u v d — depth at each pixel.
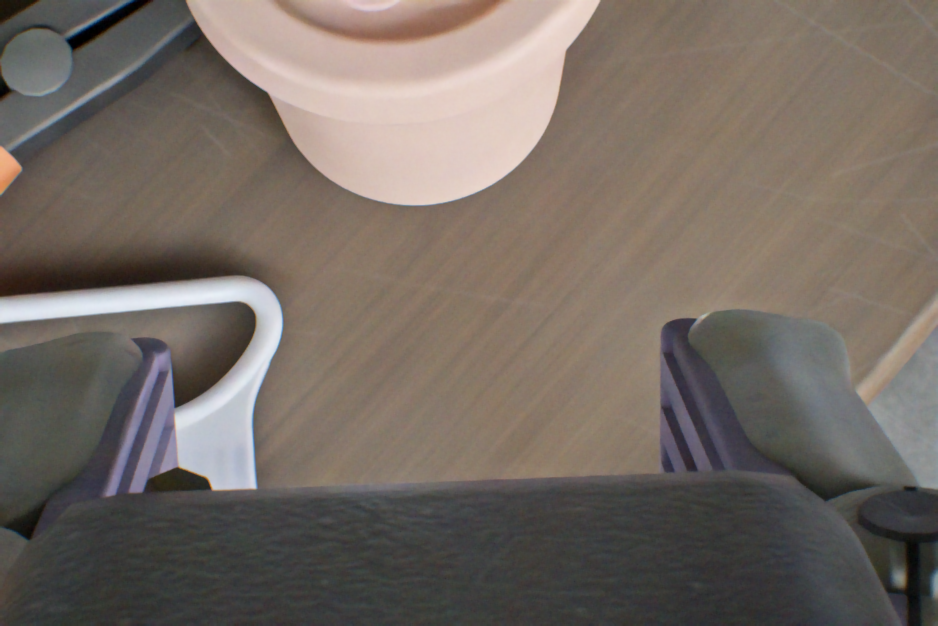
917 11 0.466
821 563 0.052
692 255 0.451
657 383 0.443
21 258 0.456
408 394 0.444
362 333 0.448
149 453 0.146
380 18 0.379
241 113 0.465
